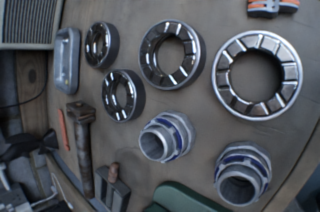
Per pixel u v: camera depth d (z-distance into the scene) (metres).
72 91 0.269
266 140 0.118
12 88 0.342
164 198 0.181
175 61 0.154
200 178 0.163
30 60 0.345
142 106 0.184
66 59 0.286
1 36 0.197
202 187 0.164
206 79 0.140
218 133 0.143
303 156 0.100
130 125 0.210
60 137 0.403
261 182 0.098
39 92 0.400
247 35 0.097
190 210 0.161
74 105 0.248
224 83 0.113
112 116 0.199
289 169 0.108
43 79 0.398
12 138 0.332
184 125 0.147
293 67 0.083
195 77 0.137
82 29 0.242
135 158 0.219
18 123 0.385
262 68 0.110
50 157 0.471
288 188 0.110
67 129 0.354
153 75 0.149
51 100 0.395
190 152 0.164
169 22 0.129
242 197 0.106
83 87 0.267
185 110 0.159
